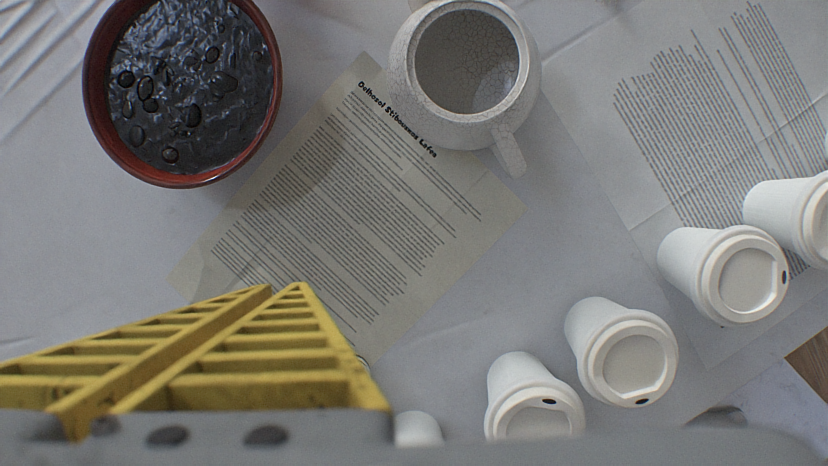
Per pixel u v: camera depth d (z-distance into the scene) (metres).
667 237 0.449
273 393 0.065
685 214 0.451
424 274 0.467
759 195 0.423
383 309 0.474
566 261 0.461
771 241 0.359
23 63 0.449
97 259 0.477
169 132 0.410
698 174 0.445
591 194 0.452
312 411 0.054
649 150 0.444
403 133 0.450
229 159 0.412
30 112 0.457
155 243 0.473
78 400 0.060
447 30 0.427
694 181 0.446
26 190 0.470
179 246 0.472
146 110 0.406
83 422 0.060
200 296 0.478
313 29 0.439
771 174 0.442
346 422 0.051
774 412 0.624
